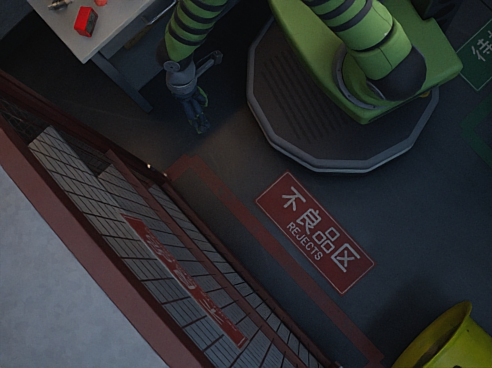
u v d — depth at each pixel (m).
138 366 0.697
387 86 1.198
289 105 2.037
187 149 2.322
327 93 1.473
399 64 1.179
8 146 0.738
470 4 2.289
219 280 1.485
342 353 2.172
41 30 2.445
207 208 2.286
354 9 1.066
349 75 1.318
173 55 1.234
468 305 1.876
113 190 1.730
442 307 2.158
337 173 2.154
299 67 2.050
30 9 2.327
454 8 1.472
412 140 1.988
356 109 1.417
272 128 2.034
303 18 1.455
